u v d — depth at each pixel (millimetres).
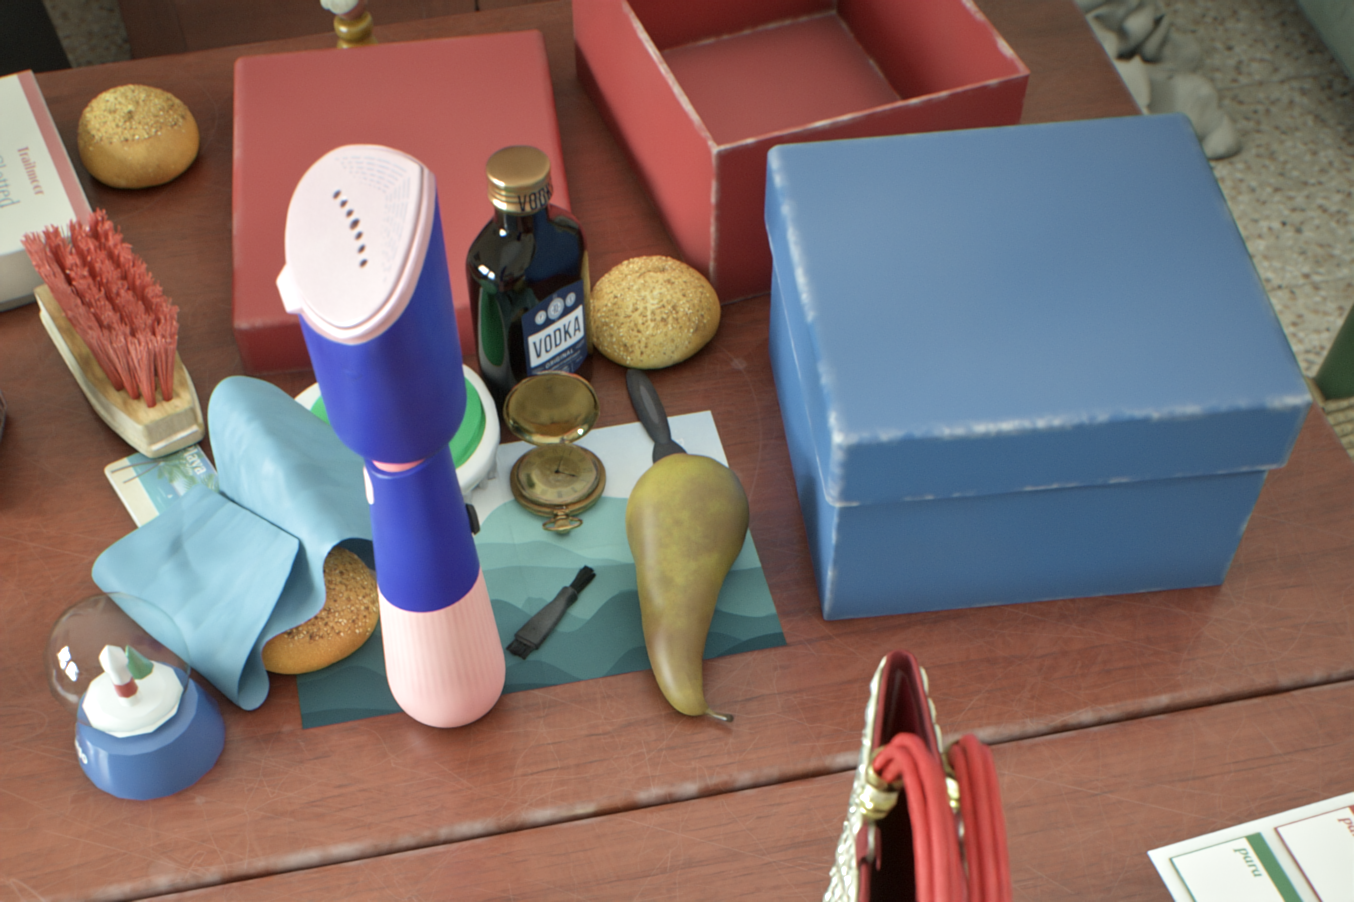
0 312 967
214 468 897
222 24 2204
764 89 1052
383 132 990
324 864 772
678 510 794
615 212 999
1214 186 805
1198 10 2381
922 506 768
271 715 810
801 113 1038
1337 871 746
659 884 754
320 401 879
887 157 823
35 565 864
